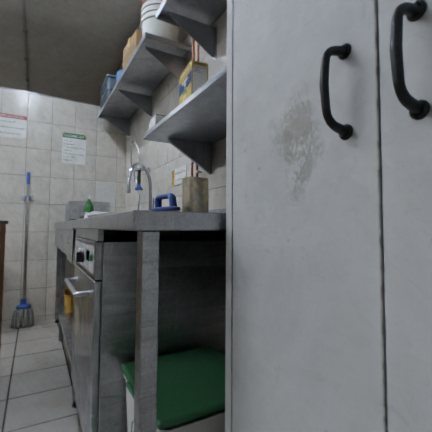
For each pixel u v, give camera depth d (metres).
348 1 0.424
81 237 1.393
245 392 0.597
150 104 2.590
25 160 2.873
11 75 3.968
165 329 1.076
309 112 0.479
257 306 0.574
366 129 0.395
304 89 0.490
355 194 0.405
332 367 0.428
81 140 3.112
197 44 1.812
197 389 0.814
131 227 0.600
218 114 1.238
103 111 3.032
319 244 0.454
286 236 0.514
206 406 0.737
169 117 1.281
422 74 0.339
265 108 0.572
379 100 0.385
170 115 1.271
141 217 0.605
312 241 0.465
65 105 3.057
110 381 0.982
